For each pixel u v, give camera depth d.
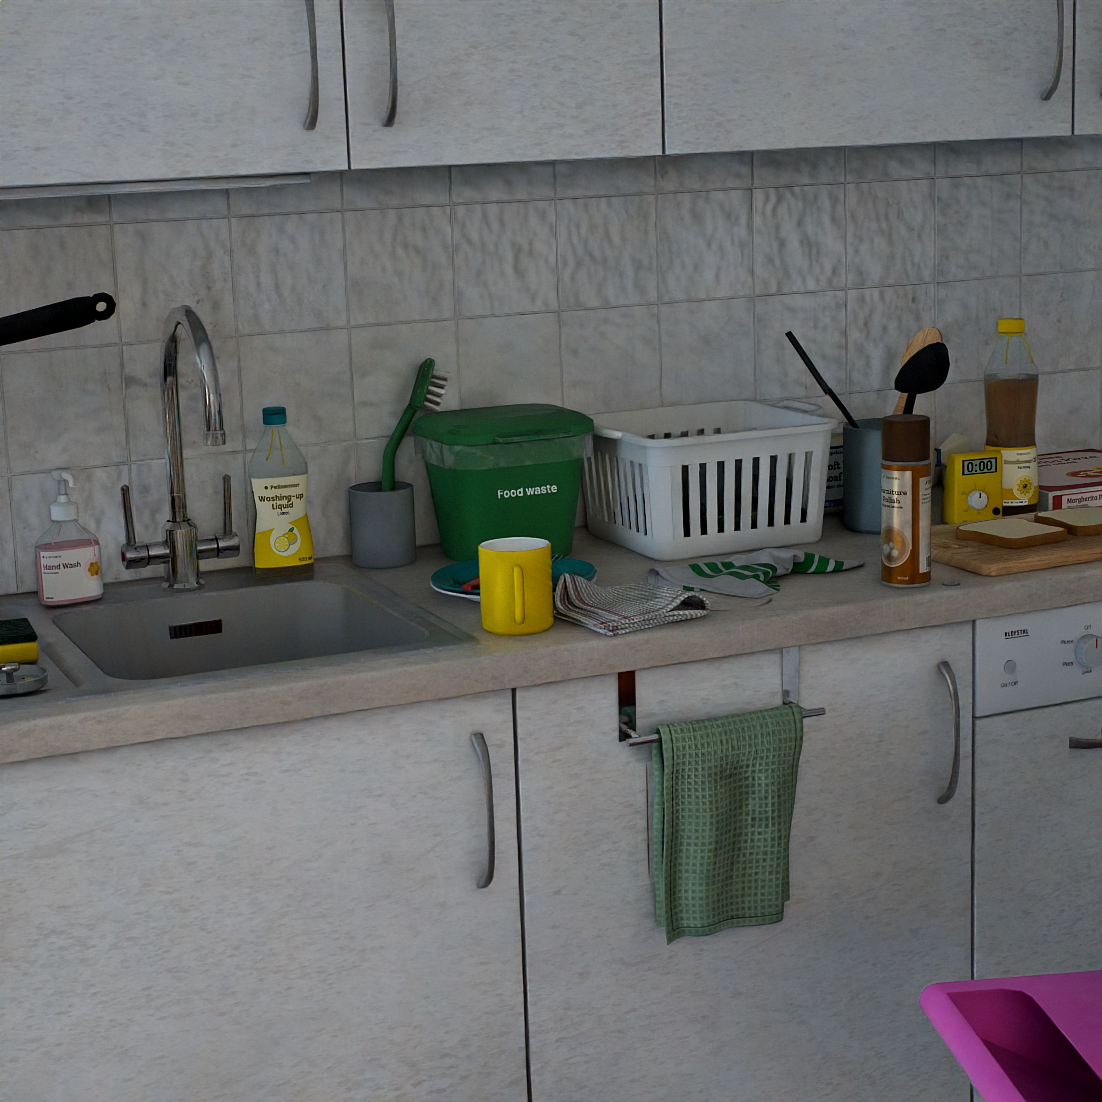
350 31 2.488
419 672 2.347
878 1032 2.698
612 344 3.032
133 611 2.688
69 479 2.631
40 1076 2.276
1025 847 2.740
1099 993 1.942
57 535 2.658
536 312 2.980
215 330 2.805
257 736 2.307
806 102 2.736
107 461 2.778
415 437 2.865
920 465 2.600
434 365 2.884
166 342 2.662
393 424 2.923
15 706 2.231
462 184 2.904
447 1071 2.467
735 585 2.647
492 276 2.944
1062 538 2.783
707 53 2.670
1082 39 2.883
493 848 2.403
